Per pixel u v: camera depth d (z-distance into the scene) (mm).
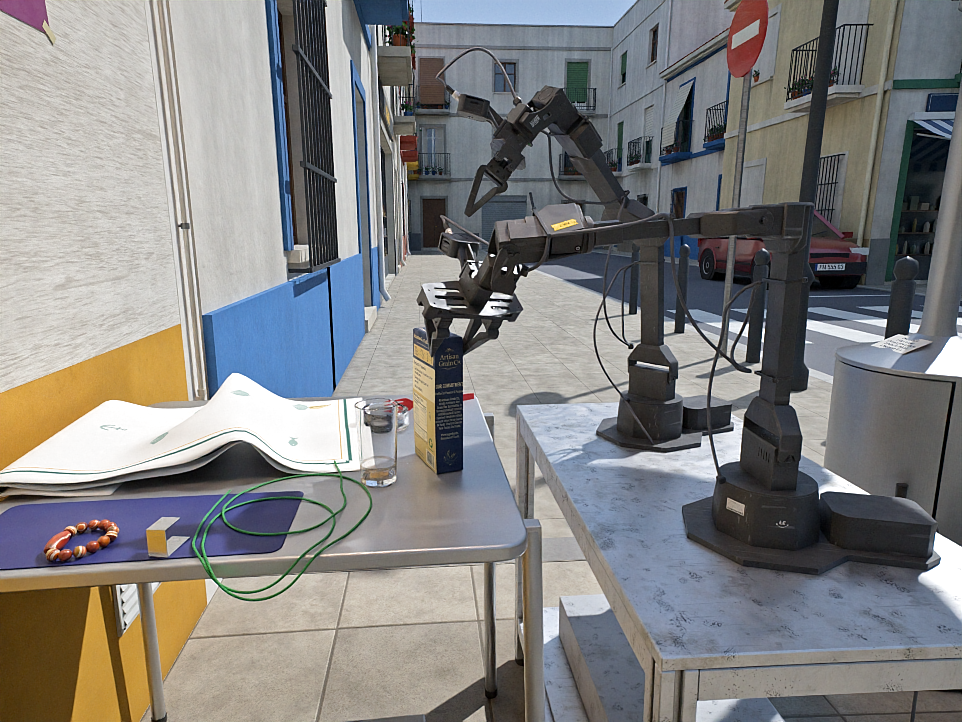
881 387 1519
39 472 902
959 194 1498
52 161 1152
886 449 1527
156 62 1610
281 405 1234
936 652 655
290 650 1681
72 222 1208
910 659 656
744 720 1121
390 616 1821
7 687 1014
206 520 799
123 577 696
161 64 1640
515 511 821
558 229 765
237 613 1844
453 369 920
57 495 876
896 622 689
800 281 791
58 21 1190
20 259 1054
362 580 2005
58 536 729
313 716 1459
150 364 1524
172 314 1662
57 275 1155
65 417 1170
